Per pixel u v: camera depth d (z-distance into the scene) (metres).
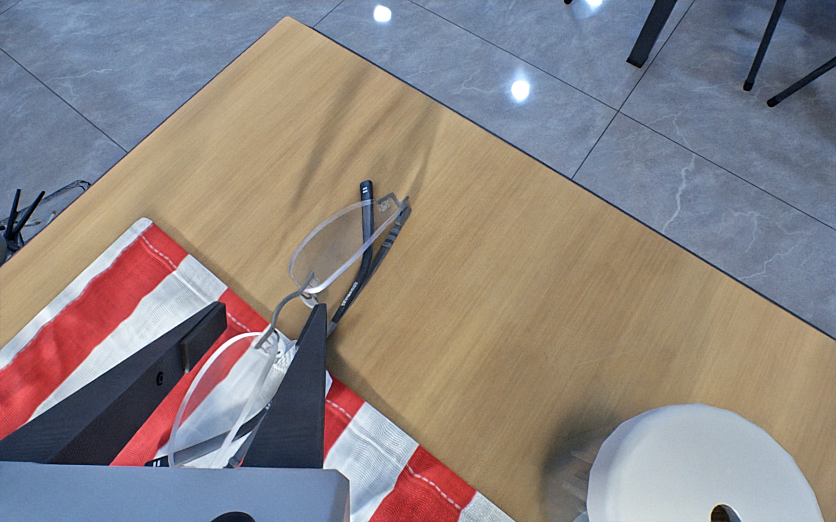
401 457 0.163
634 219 0.200
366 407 0.170
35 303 0.189
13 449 0.090
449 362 0.177
